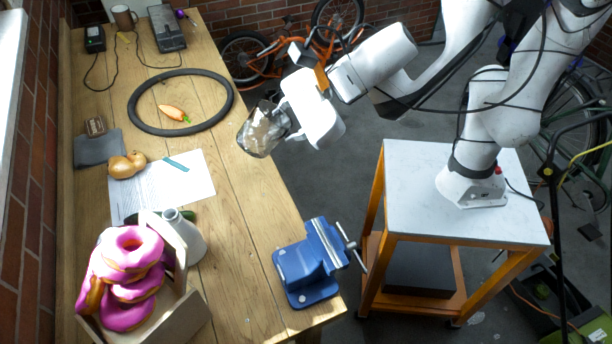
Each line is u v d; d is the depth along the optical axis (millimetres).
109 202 1059
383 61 677
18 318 669
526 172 2309
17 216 778
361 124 2584
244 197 1076
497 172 1028
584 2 598
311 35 621
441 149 1259
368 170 2305
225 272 923
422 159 1227
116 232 647
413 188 1146
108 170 1091
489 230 1050
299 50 618
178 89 1407
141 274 658
